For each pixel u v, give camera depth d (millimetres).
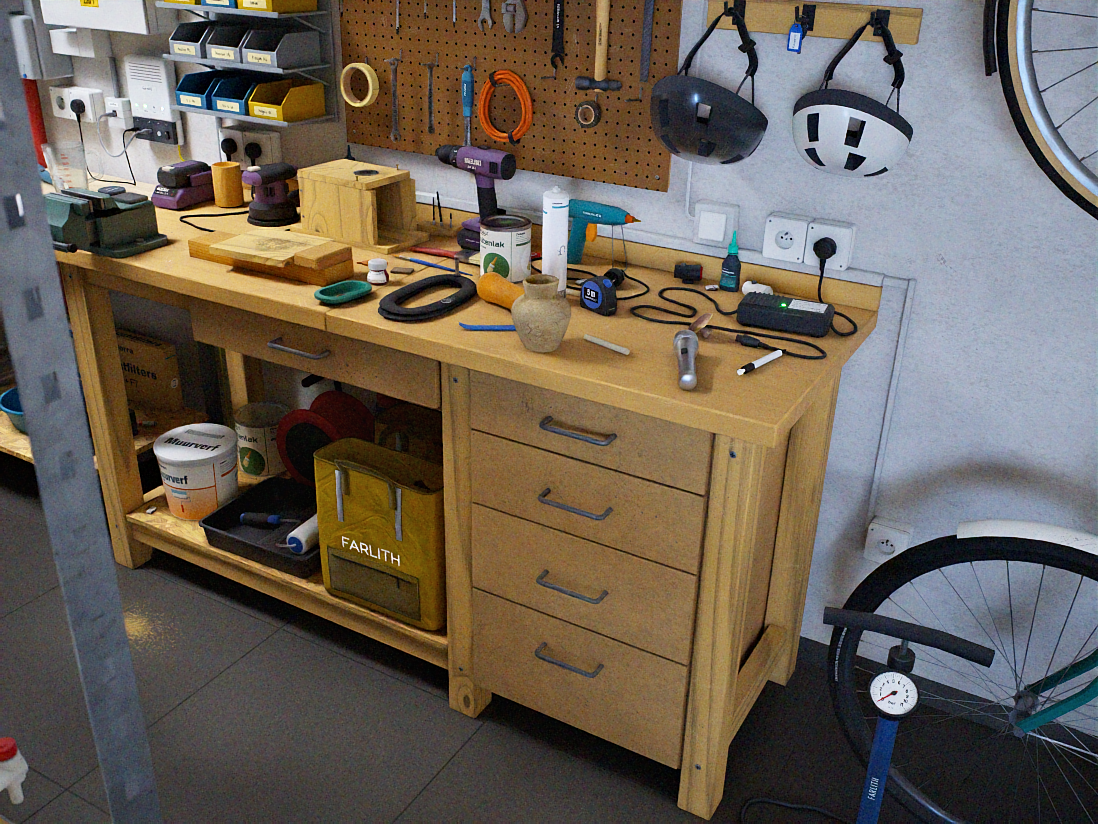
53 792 2077
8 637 2503
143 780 725
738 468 1720
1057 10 1749
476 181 2307
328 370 2102
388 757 2184
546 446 1893
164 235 2362
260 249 2160
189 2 2467
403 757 2185
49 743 2196
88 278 2423
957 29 1834
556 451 1885
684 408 1670
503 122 2333
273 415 2882
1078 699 1729
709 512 1781
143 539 2712
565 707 2119
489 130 2297
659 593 1888
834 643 1975
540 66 2237
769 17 1967
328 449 2310
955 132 1897
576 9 2148
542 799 2092
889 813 2081
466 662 2235
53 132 3152
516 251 2140
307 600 2459
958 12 1824
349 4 2422
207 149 2856
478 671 2211
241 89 2618
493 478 1986
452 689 2291
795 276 2127
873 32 1883
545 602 2039
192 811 2042
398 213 2442
